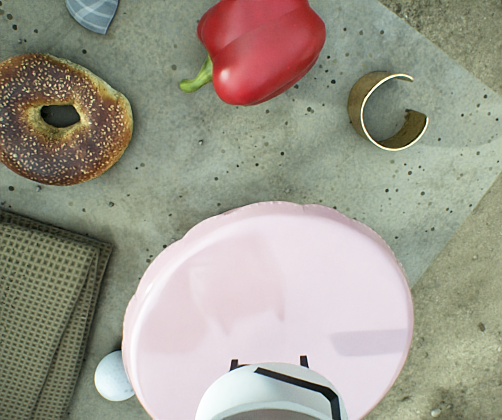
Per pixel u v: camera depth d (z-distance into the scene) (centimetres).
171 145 33.6
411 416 161.2
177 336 25.6
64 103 29.8
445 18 113.5
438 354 152.7
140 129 32.8
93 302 35.7
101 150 30.5
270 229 24.2
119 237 35.4
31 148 29.3
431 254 41.1
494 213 136.4
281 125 34.5
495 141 38.1
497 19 115.6
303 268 25.4
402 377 153.7
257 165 35.3
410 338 28.6
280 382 19.1
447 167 38.0
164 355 25.9
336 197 37.4
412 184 38.1
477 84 36.1
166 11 30.4
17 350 35.0
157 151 33.6
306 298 26.1
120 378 35.5
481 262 141.9
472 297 146.4
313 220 24.6
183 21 30.8
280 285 25.5
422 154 37.2
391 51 34.0
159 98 32.3
